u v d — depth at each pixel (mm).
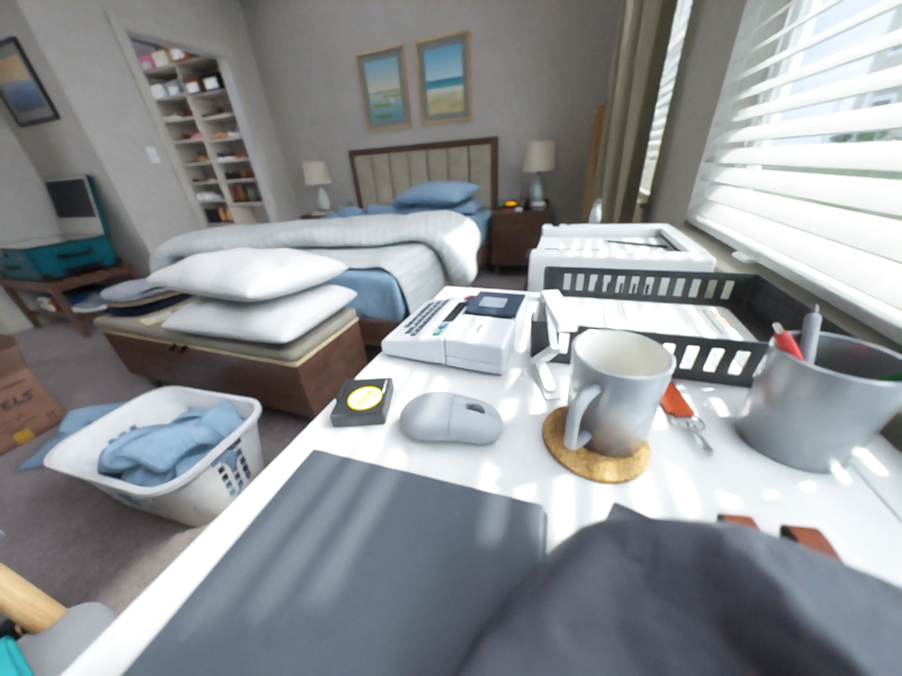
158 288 1526
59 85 2054
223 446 961
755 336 457
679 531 149
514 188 2993
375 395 369
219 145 3678
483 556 211
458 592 194
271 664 171
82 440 1056
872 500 246
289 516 244
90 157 2279
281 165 3654
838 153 461
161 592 221
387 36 2757
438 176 3089
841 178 467
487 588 195
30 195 2552
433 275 1690
